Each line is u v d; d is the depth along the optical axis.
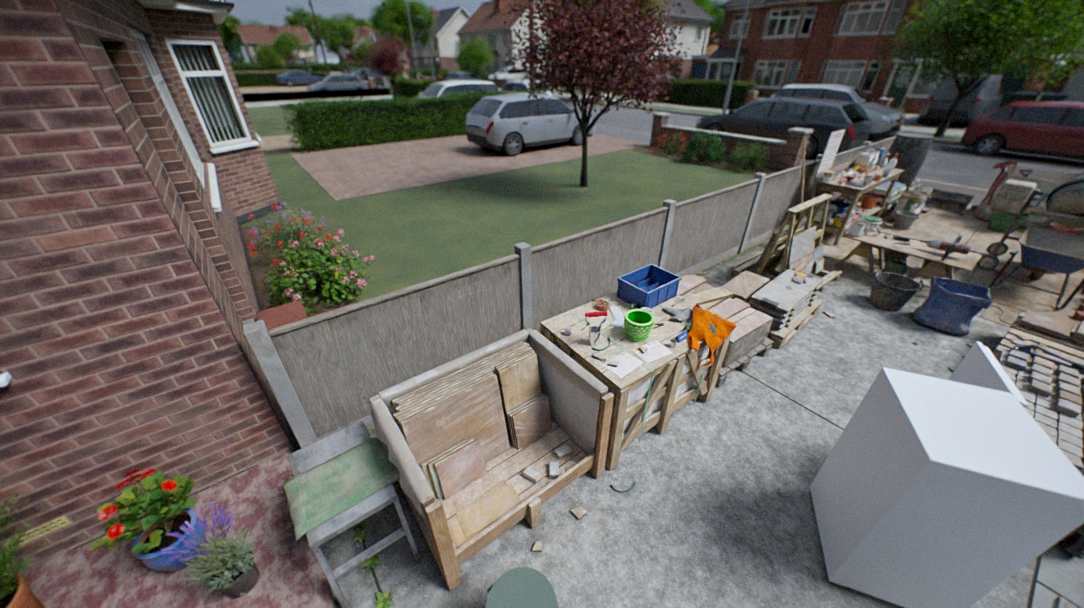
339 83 27.927
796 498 2.447
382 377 2.760
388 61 22.148
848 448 2.102
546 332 2.740
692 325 2.641
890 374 1.890
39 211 1.552
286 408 2.395
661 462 2.665
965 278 4.888
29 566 2.040
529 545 2.211
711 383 3.007
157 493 1.921
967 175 9.244
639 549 2.192
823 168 5.708
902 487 1.616
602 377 2.385
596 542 2.224
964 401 1.741
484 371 2.398
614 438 2.435
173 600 1.927
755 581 2.058
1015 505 1.457
